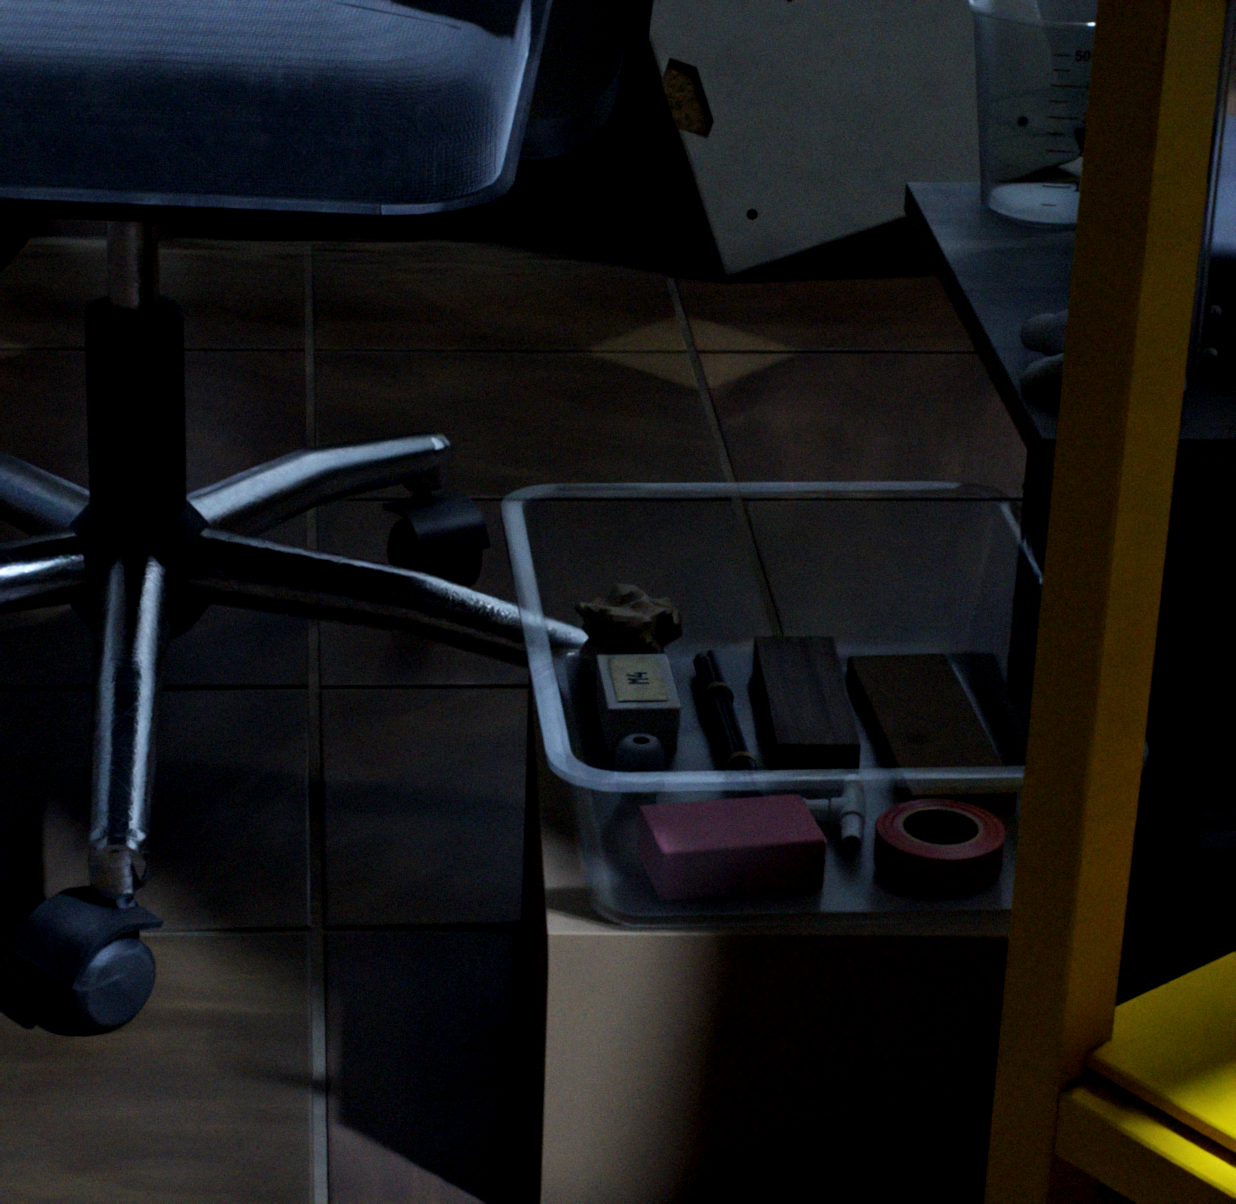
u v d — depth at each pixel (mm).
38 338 2588
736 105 2706
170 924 1799
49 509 1969
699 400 2517
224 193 1602
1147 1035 1443
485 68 1639
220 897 1827
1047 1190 1446
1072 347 1314
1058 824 1384
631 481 2372
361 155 1591
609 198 2826
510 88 1685
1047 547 1350
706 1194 1555
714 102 2704
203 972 1756
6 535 2251
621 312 2685
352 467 2078
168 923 1800
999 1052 1446
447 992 1747
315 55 1607
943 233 1914
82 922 1683
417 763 1975
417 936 1797
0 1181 1581
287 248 2793
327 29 1635
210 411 2464
